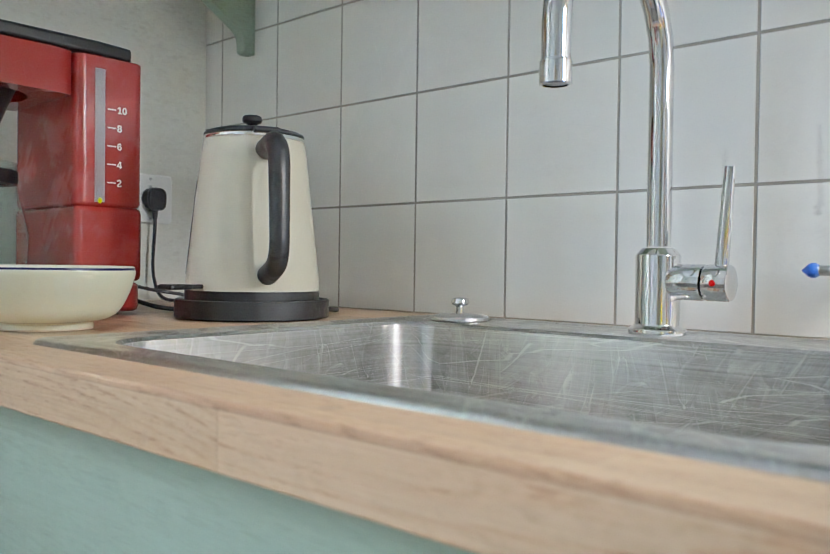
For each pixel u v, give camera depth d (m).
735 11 0.809
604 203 0.906
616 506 0.241
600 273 0.910
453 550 0.321
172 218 1.379
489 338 0.833
